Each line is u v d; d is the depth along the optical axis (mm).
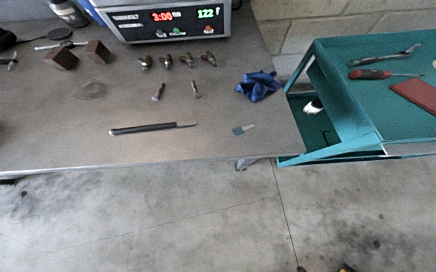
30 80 424
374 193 1018
